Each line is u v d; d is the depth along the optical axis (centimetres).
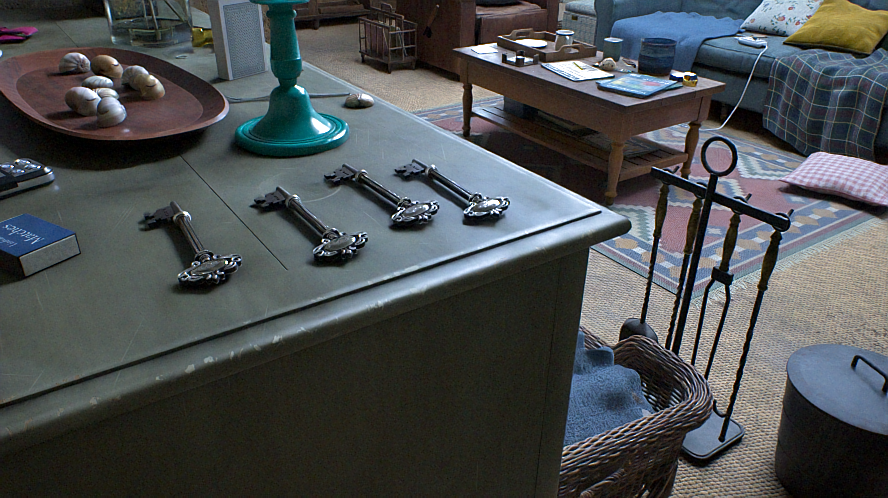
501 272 43.1
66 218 46.5
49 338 34.5
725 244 140.5
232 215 47.3
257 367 36.7
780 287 226.8
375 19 655.2
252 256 42.2
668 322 207.8
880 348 197.8
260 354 35.1
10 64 76.5
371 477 45.8
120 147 57.4
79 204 48.5
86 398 31.2
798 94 331.6
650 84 275.3
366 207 48.7
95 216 46.9
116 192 50.5
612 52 313.3
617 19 422.8
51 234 41.2
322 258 41.5
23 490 32.0
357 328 38.3
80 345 34.0
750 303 217.9
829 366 143.3
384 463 45.9
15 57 78.3
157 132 59.2
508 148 340.9
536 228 46.1
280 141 58.2
